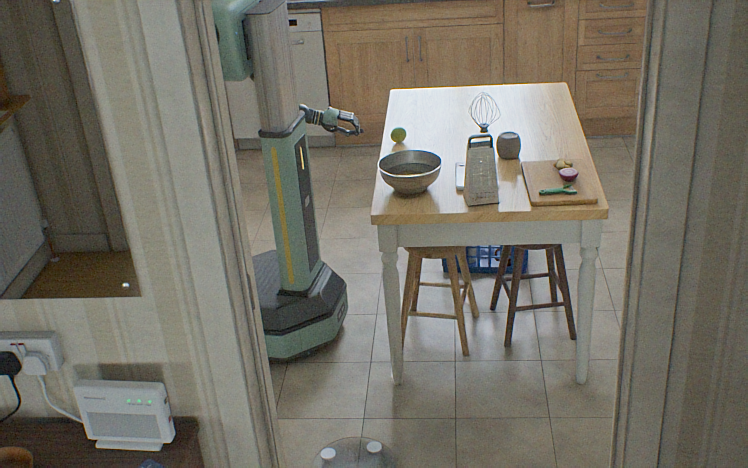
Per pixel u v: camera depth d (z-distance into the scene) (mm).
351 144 5318
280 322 3365
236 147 5387
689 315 1792
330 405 3247
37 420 2069
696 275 1745
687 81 1538
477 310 3655
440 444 3028
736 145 1605
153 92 1638
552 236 2962
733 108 1571
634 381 1867
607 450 2947
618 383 1979
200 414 2023
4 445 1980
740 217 1675
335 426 3145
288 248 3343
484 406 3183
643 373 1855
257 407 2043
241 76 3032
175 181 1711
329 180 4927
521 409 3155
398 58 4974
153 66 1597
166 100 1628
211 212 1739
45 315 1915
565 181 3000
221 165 1784
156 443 1932
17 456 1904
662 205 1659
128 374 1979
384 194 3054
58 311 1906
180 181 1710
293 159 3184
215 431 2045
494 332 3571
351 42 4941
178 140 1667
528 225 2949
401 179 2960
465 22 4837
